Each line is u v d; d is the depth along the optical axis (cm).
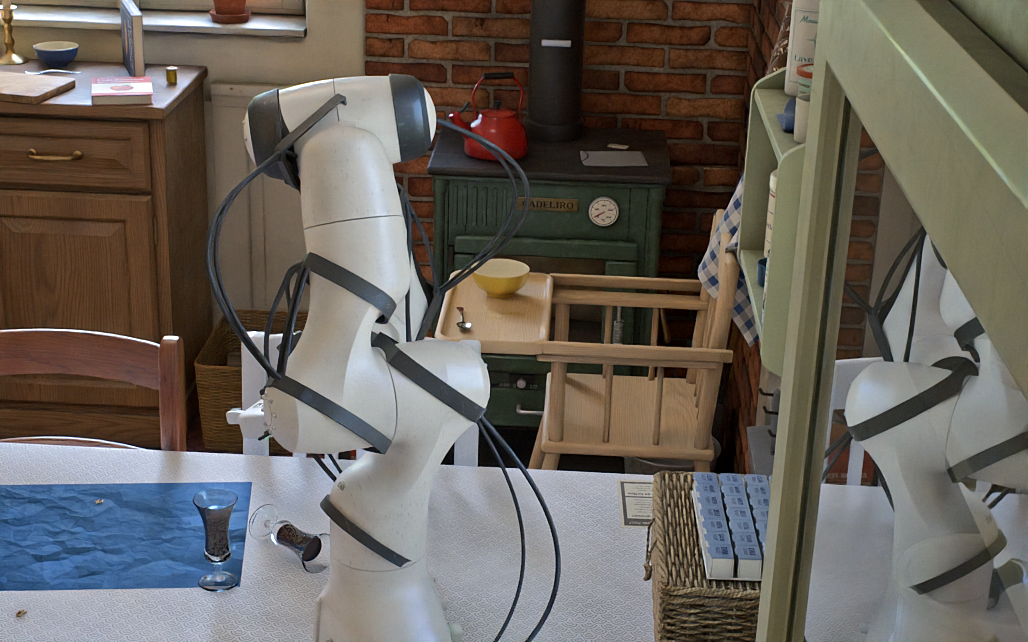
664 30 422.5
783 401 78.4
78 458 243.0
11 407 422.8
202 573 213.1
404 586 188.3
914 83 51.0
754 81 398.2
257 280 455.7
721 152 433.4
